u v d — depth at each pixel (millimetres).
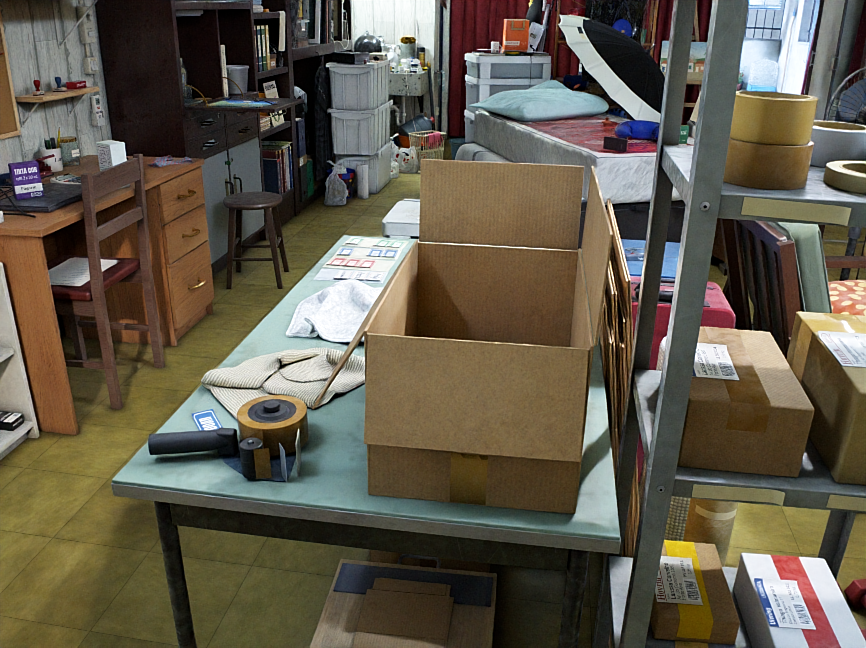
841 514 1267
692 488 936
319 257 4491
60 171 3111
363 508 1000
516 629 1827
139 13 3415
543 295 1302
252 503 1022
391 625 1700
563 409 914
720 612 1093
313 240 4811
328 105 5688
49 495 2285
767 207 792
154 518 2197
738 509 2278
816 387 1011
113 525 2162
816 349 1020
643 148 4060
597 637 1450
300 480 1057
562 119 5045
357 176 5801
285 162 5120
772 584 1180
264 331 1533
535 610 1886
